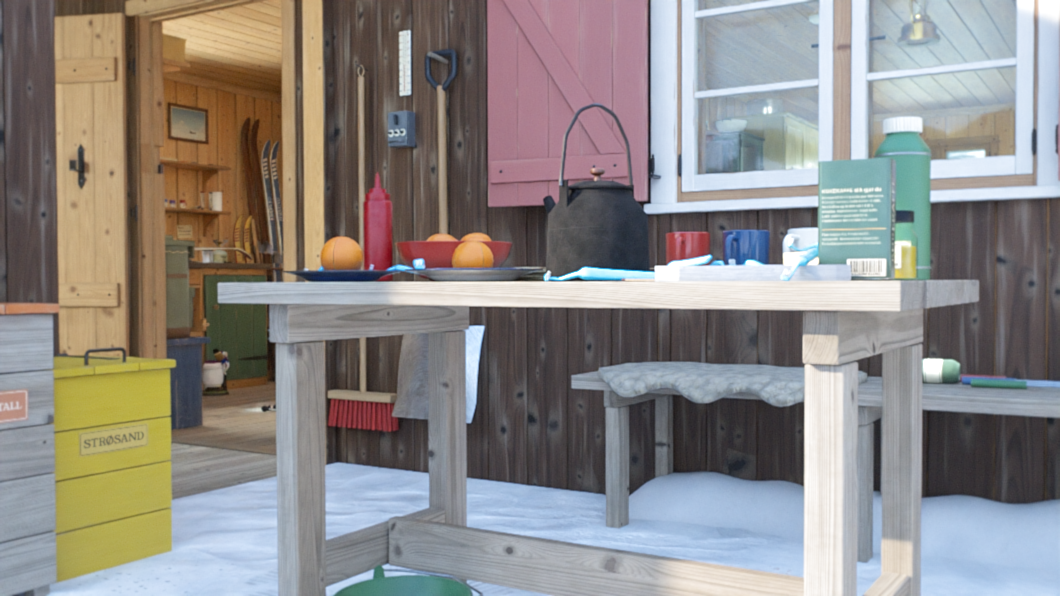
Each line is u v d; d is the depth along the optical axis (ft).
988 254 9.162
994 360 9.185
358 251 5.623
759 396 8.685
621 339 11.110
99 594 7.712
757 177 10.270
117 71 14.968
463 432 6.849
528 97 11.025
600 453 11.278
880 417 8.889
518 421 11.833
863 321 4.253
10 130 9.447
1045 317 8.937
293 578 5.540
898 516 5.199
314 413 5.623
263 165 25.335
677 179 10.718
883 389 5.224
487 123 12.001
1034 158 8.946
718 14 10.474
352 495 11.252
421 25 12.446
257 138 25.474
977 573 8.193
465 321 6.868
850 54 9.759
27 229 9.599
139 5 15.105
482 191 12.027
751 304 3.965
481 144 12.019
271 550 8.957
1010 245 9.068
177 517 10.231
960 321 9.298
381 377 12.894
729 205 10.270
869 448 8.539
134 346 15.341
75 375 8.078
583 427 11.383
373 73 12.850
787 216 10.114
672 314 10.784
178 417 16.459
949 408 8.034
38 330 7.578
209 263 21.898
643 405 10.989
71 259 15.193
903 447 5.178
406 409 12.238
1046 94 8.822
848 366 4.022
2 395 7.338
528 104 11.027
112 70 14.911
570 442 11.475
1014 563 8.427
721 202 10.314
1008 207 9.070
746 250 5.599
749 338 10.354
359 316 5.945
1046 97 8.822
